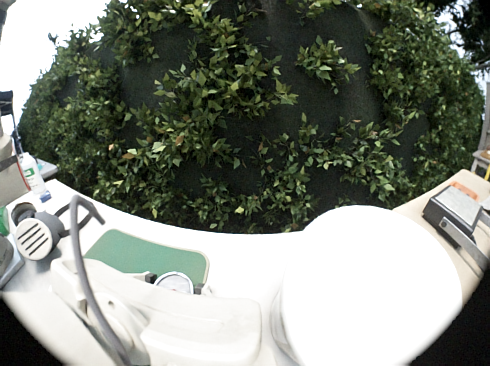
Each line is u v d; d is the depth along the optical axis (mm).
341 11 338
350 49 393
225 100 511
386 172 441
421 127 415
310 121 511
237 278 130
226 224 716
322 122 506
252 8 393
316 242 66
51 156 731
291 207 566
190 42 414
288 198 465
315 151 501
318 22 379
